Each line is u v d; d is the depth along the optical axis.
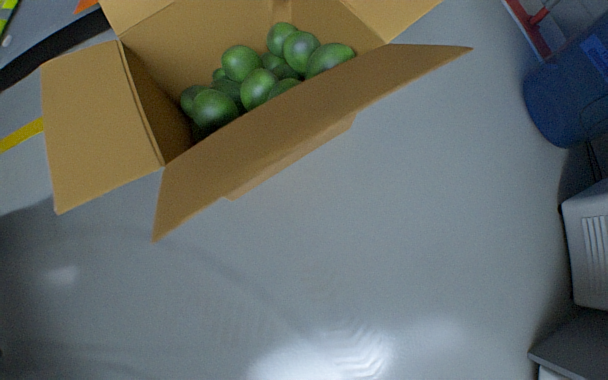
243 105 0.389
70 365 0.353
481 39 0.578
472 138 0.507
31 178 0.438
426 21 0.574
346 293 0.432
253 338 0.408
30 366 0.332
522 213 0.478
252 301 0.422
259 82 0.329
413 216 0.465
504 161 0.501
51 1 0.333
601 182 0.449
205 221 0.446
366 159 0.483
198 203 0.130
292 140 0.139
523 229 0.470
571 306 0.433
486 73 0.551
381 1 0.244
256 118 0.196
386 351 0.411
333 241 0.450
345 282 0.436
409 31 0.560
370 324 0.422
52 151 0.164
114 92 0.214
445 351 0.412
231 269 0.432
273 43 0.389
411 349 0.413
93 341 0.376
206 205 0.129
